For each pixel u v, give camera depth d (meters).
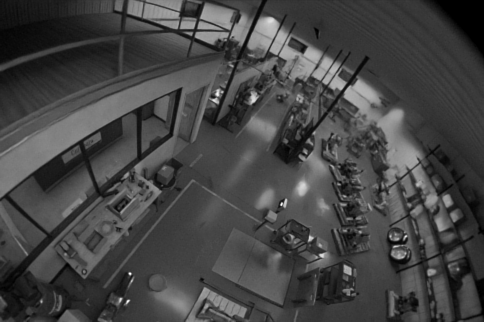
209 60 3.536
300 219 5.341
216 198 4.772
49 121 1.247
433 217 4.896
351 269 3.701
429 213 5.065
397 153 9.269
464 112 1.137
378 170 9.885
